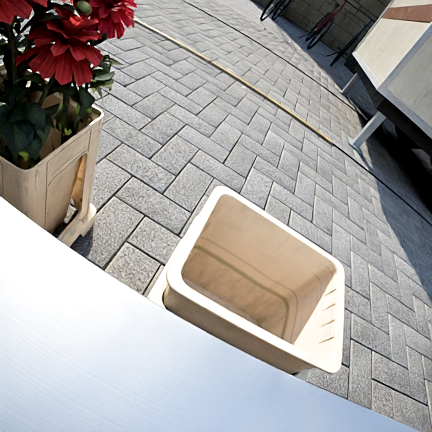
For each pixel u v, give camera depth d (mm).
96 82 446
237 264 542
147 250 773
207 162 1139
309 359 337
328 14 4931
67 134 479
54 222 598
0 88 476
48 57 270
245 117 1560
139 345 118
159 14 2165
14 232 120
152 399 106
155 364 116
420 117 1804
